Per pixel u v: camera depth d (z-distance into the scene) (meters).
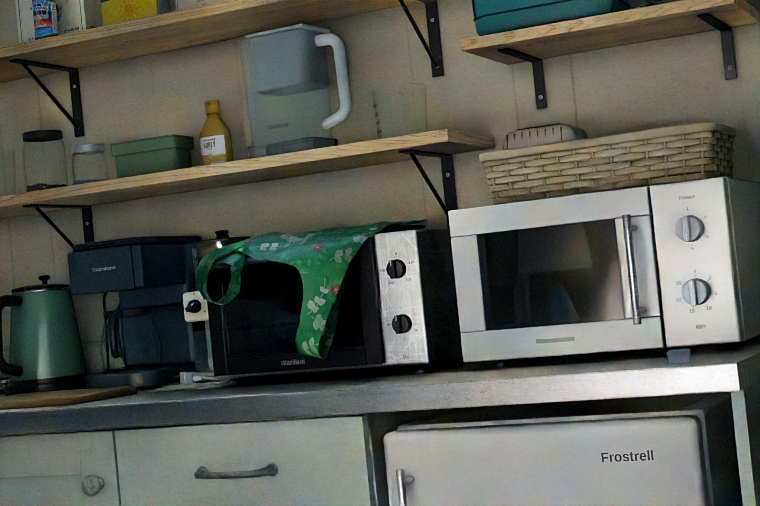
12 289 2.860
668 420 1.948
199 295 2.642
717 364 1.870
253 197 2.878
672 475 1.943
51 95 2.976
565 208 2.161
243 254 2.354
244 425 2.208
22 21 2.966
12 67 2.968
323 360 2.345
